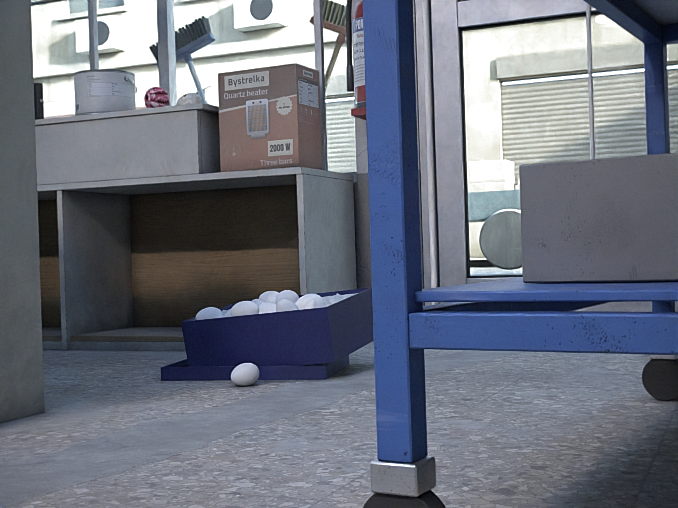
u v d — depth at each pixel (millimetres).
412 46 756
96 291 2885
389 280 742
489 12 2660
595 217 794
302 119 2534
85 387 1942
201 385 1915
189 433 1396
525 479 1056
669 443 1220
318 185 2552
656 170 769
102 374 2153
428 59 908
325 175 2596
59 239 2757
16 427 1497
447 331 721
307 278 2471
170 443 1325
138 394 1817
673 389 1540
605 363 2055
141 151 2647
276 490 1043
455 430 1354
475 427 1371
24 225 1604
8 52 1581
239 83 2585
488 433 1324
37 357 1624
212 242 2940
